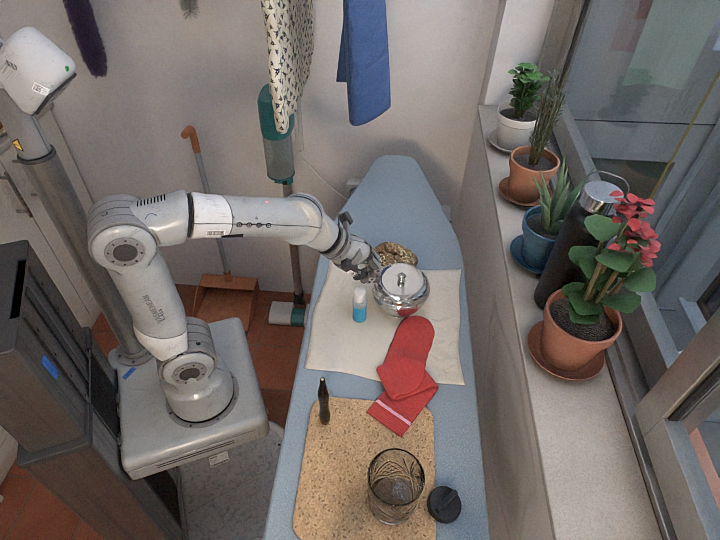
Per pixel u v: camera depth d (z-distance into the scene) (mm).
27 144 712
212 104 1635
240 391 1037
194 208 693
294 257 1926
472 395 901
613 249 641
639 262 667
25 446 767
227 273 2155
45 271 816
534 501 777
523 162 1082
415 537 730
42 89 624
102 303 954
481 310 1279
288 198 779
